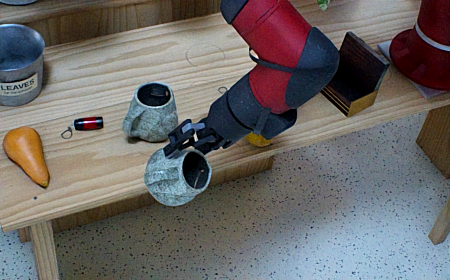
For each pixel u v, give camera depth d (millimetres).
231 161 1337
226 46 1569
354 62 1472
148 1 1595
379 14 1714
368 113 1468
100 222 2105
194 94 1452
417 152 2446
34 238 1279
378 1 1751
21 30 1382
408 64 1562
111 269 1999
